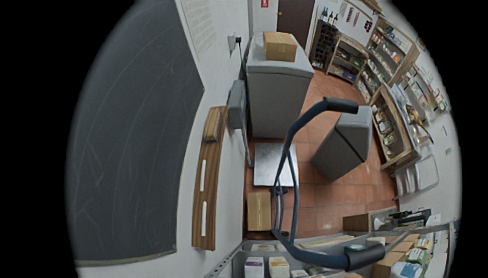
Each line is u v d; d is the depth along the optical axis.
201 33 0.169
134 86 0.059
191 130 0.250
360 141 0.645
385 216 0.760
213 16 0.176
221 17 0.226
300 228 1.209
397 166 1.166
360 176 1.350
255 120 1.124
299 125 0.292
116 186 0.061
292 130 0.315
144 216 0.113
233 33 0.362
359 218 0.923
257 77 0.693
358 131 0.612
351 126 0.642
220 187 0.521
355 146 0.712
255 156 1.294
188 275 0.222
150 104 0.104
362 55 1.165
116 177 0.061
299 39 1.463
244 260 0.640
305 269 0.626
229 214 0.669
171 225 0.182
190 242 0.258
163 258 0.149
